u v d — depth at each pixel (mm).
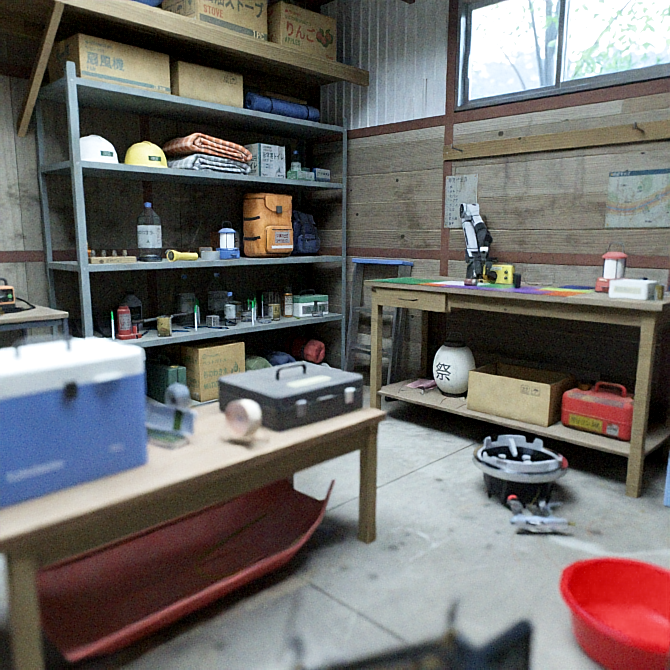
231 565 1886
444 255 3545
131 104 3058
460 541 2049
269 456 1637
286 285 3935
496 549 1998
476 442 3031
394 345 3702
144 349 3558
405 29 3655
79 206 2721
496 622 1622
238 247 3724
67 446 1364
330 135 4084
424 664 848
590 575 1669
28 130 2957
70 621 1583
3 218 2927
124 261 2994
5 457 1267
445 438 3080
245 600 1713
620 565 1678
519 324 3260
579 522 2188
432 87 3565
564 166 2983
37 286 3080
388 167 3766
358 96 3979
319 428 1818
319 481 2538
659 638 1554
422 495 2407
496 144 3202
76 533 1287
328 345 4354
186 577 1819
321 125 3719
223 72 3224
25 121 2866
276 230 3608
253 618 1634
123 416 1459
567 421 2688
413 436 3108
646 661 1361
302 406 1812
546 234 3090
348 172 4011
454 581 1812
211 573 1842
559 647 1525
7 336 3007
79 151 2691
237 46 3060
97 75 2736
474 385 2935
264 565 1719
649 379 2308
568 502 2351
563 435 2605
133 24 2698
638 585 1665
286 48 3288
